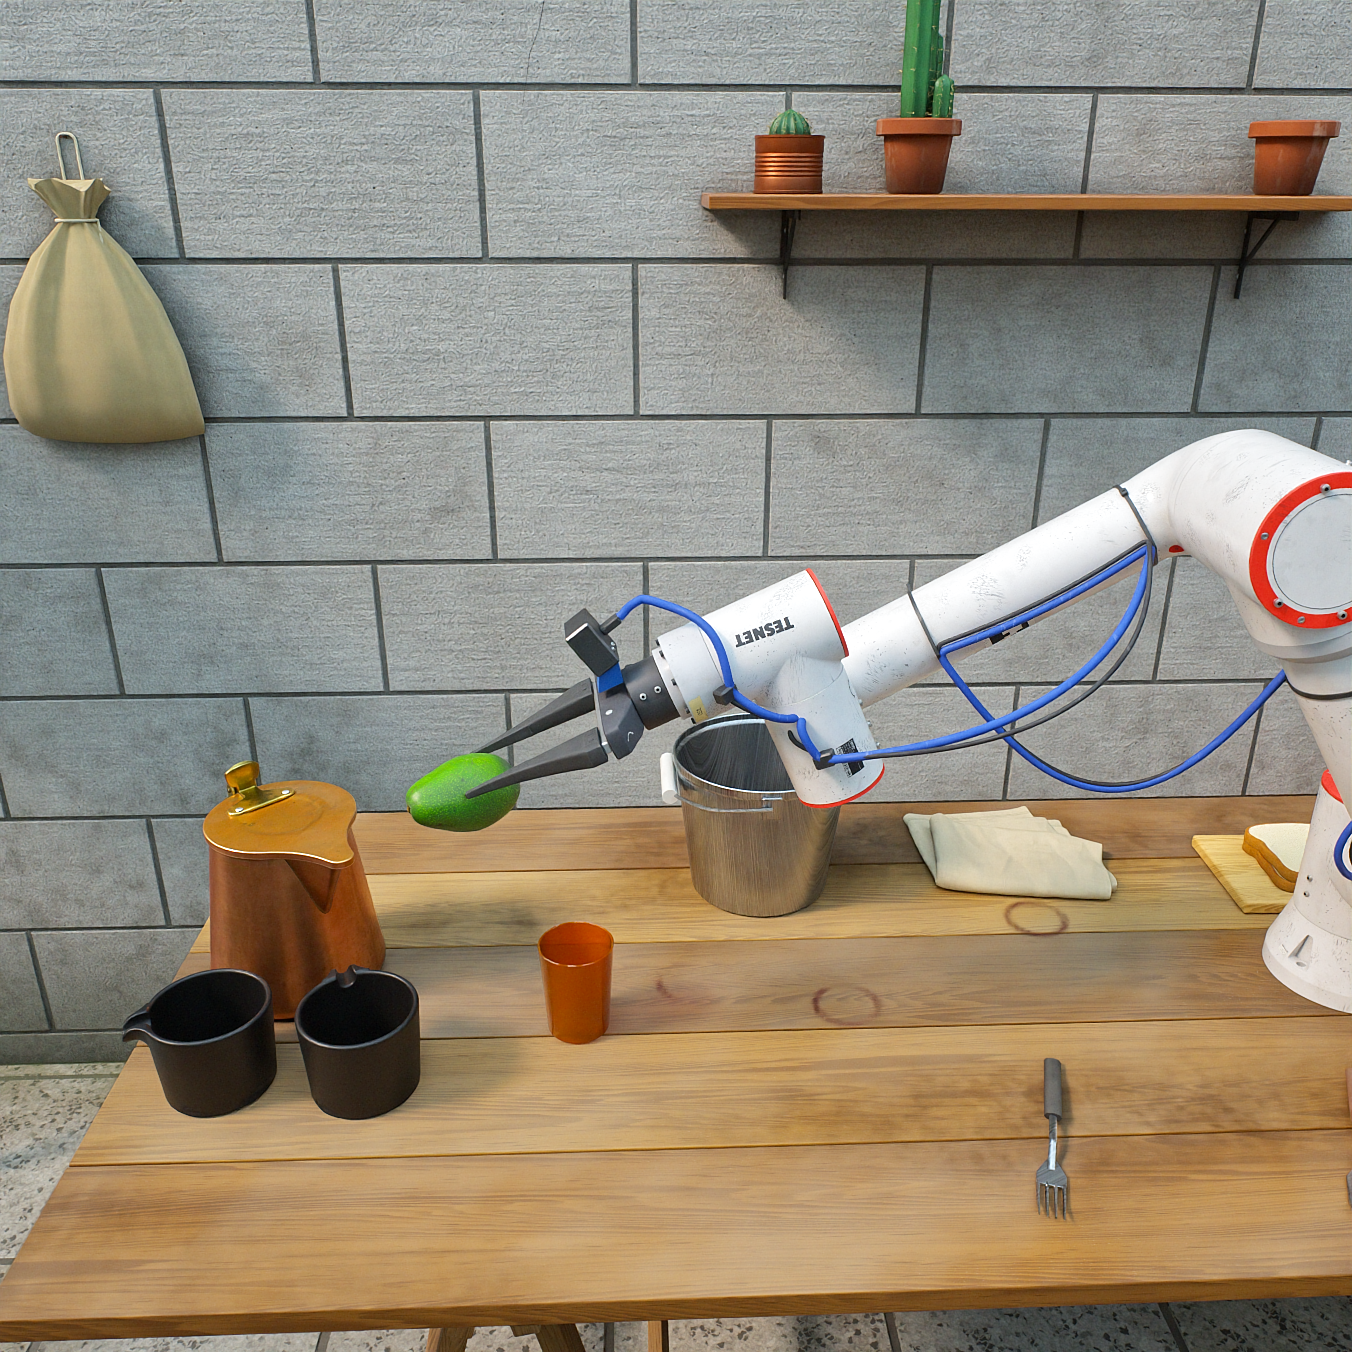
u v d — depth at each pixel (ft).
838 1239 3.013
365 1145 3.302
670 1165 3.238
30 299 5.207
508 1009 3.845
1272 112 5.338
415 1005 3.428
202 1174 3.203
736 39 5.134
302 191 5.296
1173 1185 3.177
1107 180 5.419
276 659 6.162
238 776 3.892
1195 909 4.381
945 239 5.492
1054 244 5.522
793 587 3.091
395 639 6.146
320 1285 2.883
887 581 6.138
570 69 5.153
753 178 5.356
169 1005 3.500
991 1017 3.814
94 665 6.134
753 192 5.122
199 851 6.586
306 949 3.718
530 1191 3.154
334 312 5.505
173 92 5.124
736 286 5.533
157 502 5.817
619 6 5.067
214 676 6.185
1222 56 5.240
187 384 5.453
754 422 5.788
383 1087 3.365
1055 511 6.028
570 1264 2.942
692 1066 3.600
